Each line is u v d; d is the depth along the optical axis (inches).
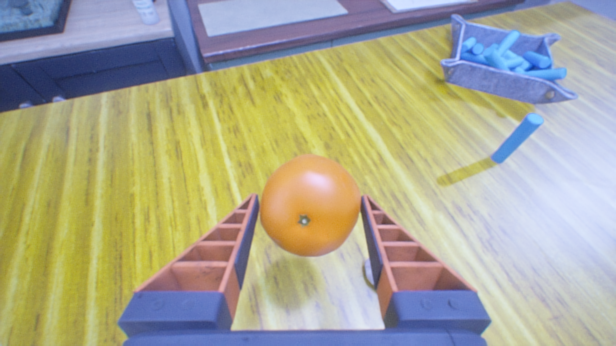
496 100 22.55
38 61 27.22
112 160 17.73
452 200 16.64
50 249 14.17
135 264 13.84
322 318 12.62
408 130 20.15
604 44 28.63
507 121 21.05
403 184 17.25
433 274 5.12
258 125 20.02
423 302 4.28
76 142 18.55
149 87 22.28
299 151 18.64
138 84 33.01
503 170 18.15
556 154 19.15
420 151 18.95
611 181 17.86
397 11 33.93
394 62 25.49
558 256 14.72
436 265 4.99
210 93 22.04
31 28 27.06
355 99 22.11
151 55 30.85
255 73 23.84
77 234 14.69
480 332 4.38
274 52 30.81
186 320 3.97
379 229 5.92
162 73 33.10
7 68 26.69
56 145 18.35
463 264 14.31
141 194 16.28
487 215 16.09
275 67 24.46
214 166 17.67
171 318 3.99
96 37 28.01
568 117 21.53
